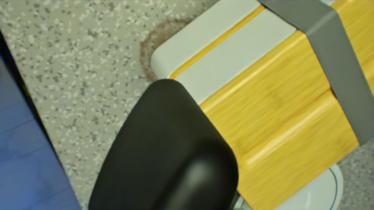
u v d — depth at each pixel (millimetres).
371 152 526
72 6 347
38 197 559
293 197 505
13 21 338
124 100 395
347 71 328
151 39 380
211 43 348
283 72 312
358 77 334
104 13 358
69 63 365
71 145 397
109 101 391
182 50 359
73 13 350
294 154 348
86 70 372
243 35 337
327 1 317
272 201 361
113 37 368
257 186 349
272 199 360
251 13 348
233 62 323
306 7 319
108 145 409
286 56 307
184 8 378
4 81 486
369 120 357
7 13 334
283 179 355
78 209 586
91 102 386
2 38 1258
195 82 329
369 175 542
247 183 344
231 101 308
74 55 364
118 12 361
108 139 406
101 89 384
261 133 328
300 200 511
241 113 315
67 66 366
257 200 355
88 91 381
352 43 321
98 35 363
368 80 341
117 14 361
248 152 339
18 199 551
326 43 312
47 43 353
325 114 341
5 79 486
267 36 323
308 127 341
